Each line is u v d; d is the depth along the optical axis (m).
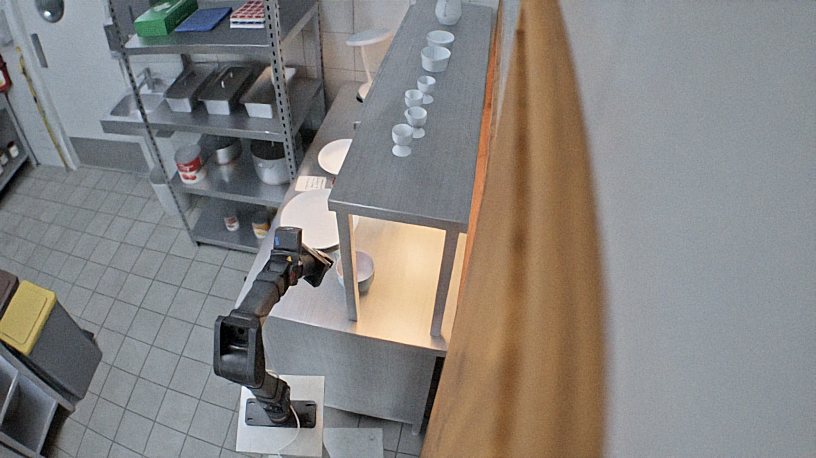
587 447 0.134
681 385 0.099
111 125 2.225
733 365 0.078
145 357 2.245
